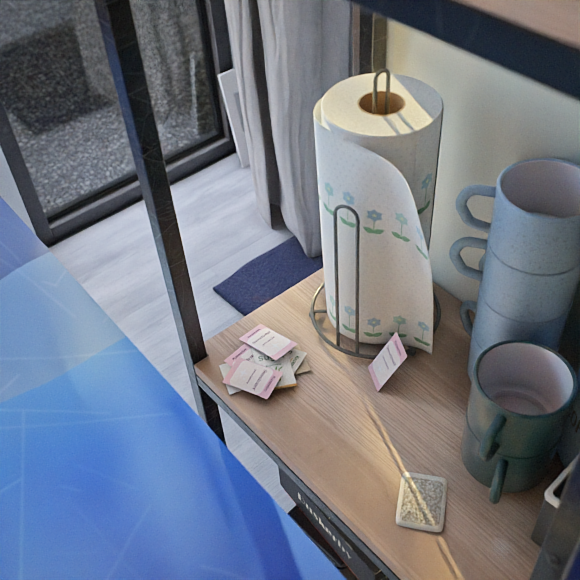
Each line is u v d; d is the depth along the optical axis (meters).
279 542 0.563
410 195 0.640
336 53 1.641
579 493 0.407
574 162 0.684
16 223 0.848
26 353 0.710
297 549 0.559
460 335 0.876
